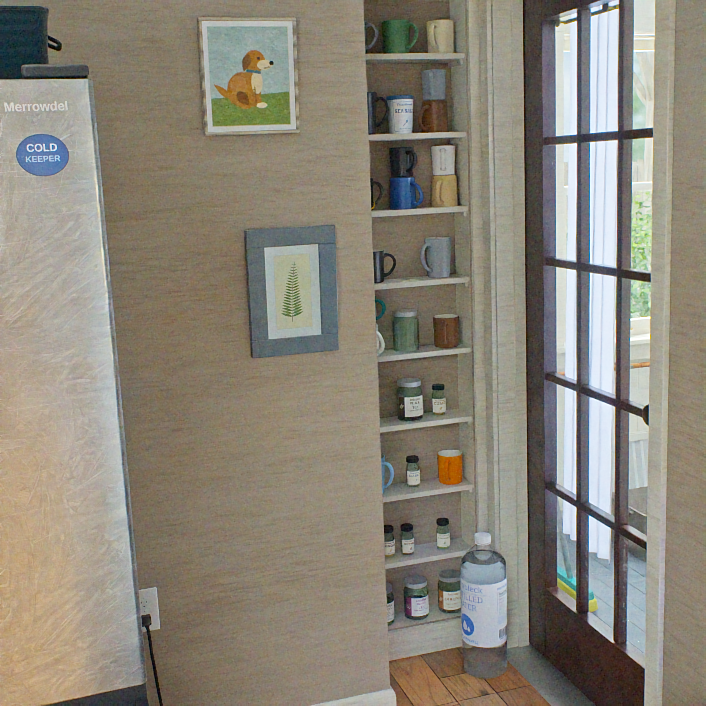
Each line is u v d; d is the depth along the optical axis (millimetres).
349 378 2540
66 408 1489
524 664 2989
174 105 2289
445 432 3121
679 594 2136
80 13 2193
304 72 2369
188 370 2406
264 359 2461
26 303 1444
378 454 2602
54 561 1522
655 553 2182
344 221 2464
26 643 1529
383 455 3005
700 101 1907
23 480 1485
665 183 2014
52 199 1433
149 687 2514
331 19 2368
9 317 1439
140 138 2278
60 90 1412
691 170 1954
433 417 3021
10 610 1512
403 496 2993
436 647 3099
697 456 2027
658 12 1981
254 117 2336
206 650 2546
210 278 2384
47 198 1430
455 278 2924
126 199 2292
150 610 2475
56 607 1535
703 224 1935
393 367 3028
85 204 1450
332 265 2440
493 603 2874
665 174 2012
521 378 2933
